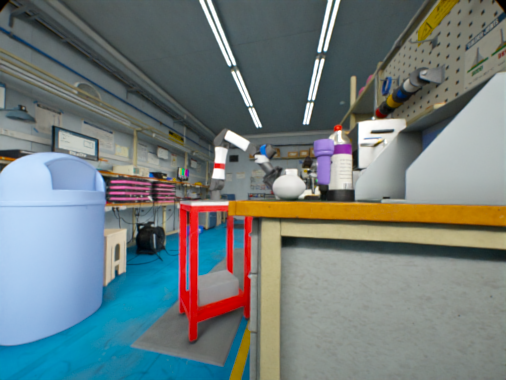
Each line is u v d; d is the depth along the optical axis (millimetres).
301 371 388
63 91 1822
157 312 1208
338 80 3347
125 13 2189
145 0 2041
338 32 2388
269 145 965
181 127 4339
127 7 2121
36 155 1059
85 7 2143
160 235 2554
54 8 2009
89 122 2337
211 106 4384
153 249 2420
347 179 441
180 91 3754
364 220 326
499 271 320
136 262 2109
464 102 387
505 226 285
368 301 362
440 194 316
